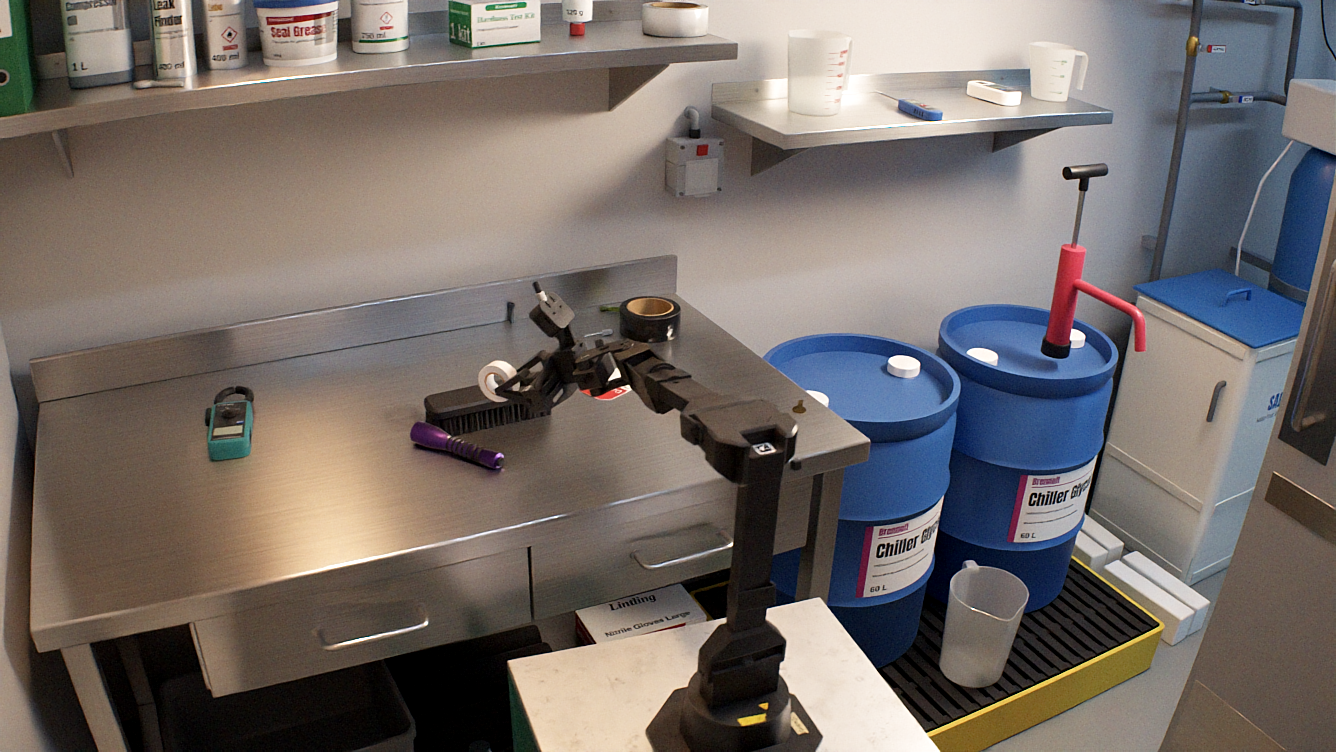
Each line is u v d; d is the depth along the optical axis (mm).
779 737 1273
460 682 1989
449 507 1477
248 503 1468
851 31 2165
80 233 1678
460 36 1683
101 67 1457
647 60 1697
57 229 1657
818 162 2262
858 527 2075
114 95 1402
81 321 1736
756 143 2158
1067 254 2143
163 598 1267
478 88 1885
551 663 1458
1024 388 2169
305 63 1552
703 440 1167
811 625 1538
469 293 1990
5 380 1630
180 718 1837
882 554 2108
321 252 1882
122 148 1656
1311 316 1609
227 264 1815
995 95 2199
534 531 1456
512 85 1910
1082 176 2067
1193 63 2553
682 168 2071
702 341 1980
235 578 1313
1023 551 2323
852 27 2162
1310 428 1642
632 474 1565
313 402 1742
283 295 1883
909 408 2099
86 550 1346
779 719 1263
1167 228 2752
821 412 1742
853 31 2167
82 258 1696
